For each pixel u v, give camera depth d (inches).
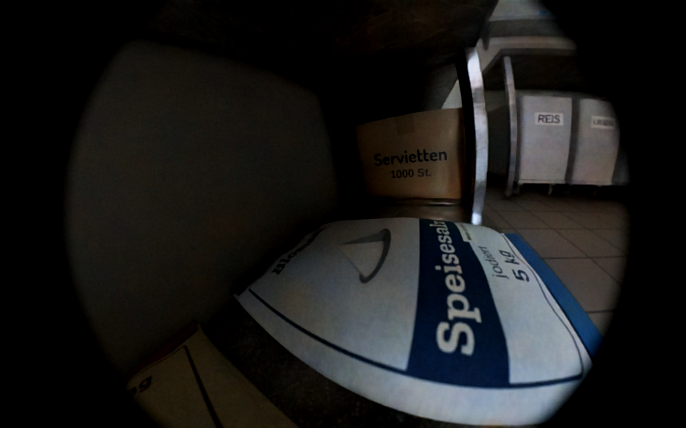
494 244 4.80
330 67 10.46
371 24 5.75
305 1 3.62
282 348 4.64
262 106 9.11
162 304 3.91
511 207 21.28
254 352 4.37
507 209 21.08
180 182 5.19
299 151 13.22
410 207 16.89
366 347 2.74
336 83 13.76
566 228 10.55
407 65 11.37
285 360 4.14
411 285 3.99
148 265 3.69
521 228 15.02
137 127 2.92
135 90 2.33
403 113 29.74
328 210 17.82
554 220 13.11
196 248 5.95
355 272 5.10
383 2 4.02
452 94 35.93
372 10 4.62
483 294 2.97
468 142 12.15
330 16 4.89
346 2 4.01
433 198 18.16
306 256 6.79
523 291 2.56
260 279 6.35
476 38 5.49
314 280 5.19
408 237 6.55
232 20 3.38
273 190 10.91
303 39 6.41
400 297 3.70
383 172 20.22
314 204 15.50
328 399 2.81
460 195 16.09
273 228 10.96
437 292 3.50
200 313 5.54
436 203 16.62
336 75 12.05
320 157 16.17
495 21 13.97
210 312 6.07
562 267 7.06
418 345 2.43
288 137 11.87
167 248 4.60
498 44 19.99
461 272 3.84
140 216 3.53
